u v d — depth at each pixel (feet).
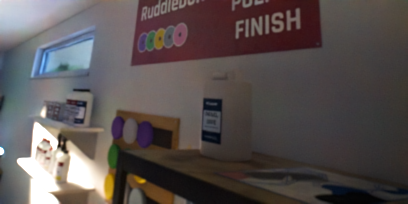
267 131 3.391
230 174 2.194
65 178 6.472
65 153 6.634
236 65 3.992
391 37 2.640
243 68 3.885
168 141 4.661
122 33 7.021
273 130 3.335
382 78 2.620
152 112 5.282
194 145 4.261
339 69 2.927
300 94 3.184
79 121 6.440
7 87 17.871
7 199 11.734
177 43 5.163
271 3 3.765
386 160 2.460
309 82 3.137
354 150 2.660
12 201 11.096
